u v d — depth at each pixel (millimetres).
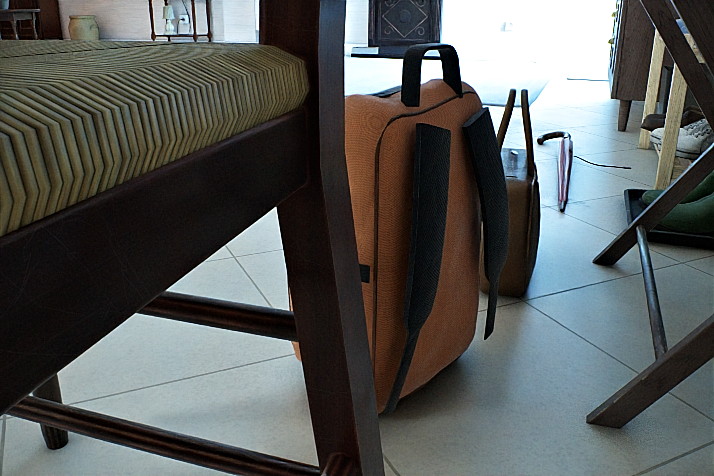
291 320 390
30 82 173
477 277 838
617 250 1215
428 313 702
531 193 1027
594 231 1412
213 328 991
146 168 195
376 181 654
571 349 932
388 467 695
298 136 314
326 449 393
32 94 162
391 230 676
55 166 153
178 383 847
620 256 1217
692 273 1193
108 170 173
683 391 828
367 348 406
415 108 688
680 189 1139
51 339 159
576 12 5191
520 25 5377
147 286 199
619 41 2376
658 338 784
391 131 651
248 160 262
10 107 151
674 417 776
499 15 5408
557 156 2095
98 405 798
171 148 204
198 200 225
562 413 786
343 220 364
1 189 137
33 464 693
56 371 163
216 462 450
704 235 1342
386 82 3915
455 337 810
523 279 1069
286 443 733
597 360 903
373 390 418
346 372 369
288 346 940
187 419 774
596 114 2891
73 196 163
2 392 145
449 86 736
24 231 148
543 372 874
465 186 757
